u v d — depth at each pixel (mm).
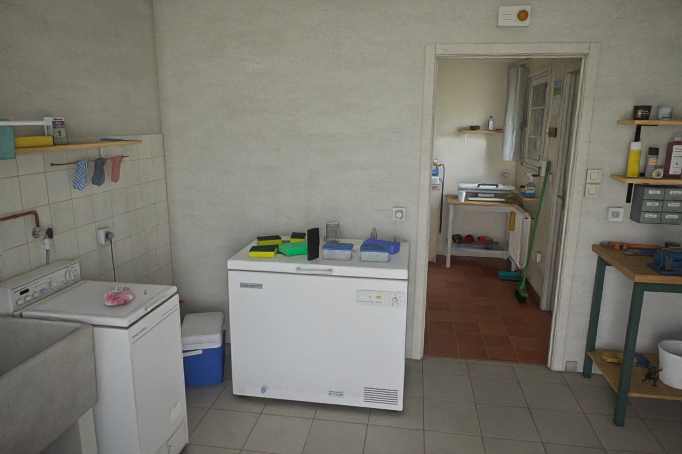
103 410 1904
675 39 2637
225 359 3234
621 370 2529
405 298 2483
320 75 2963
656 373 2599
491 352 3375
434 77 2865
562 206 3897
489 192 5190
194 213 3288
